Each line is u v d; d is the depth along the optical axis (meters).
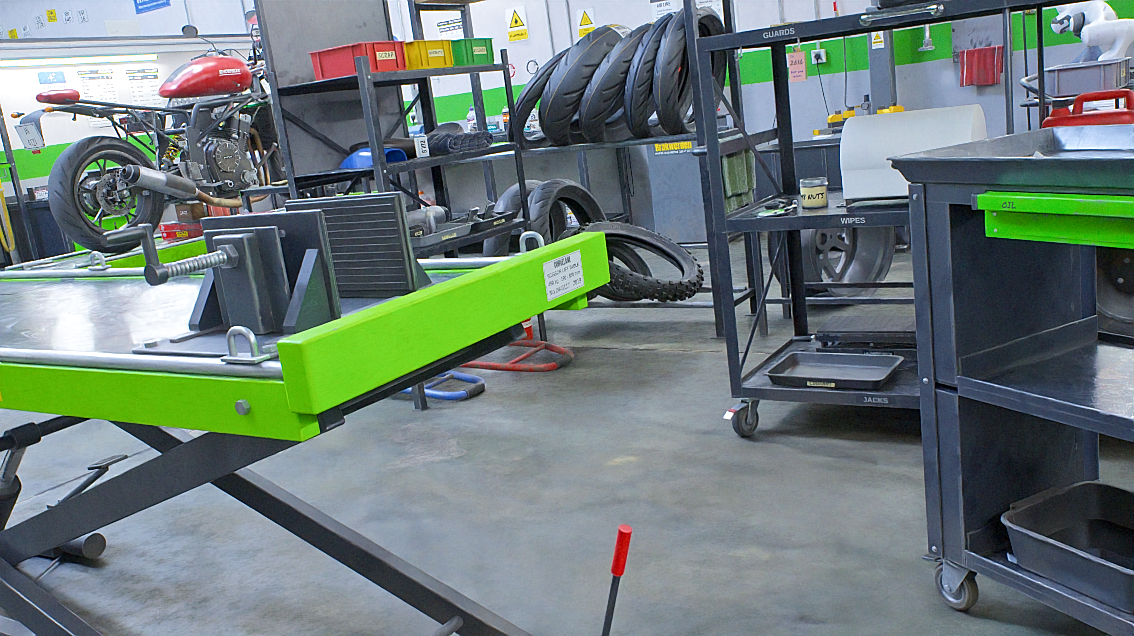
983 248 1.801
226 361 1.202
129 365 1.315
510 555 2.495
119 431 4.083
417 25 4.744
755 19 6.655
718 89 2.951
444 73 3.919
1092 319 1.955
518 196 4.774
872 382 2.892
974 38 5.971
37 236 6.788
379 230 1.564
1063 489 1.923
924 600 2.043
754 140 3.236
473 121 7.873
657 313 4.923
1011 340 1.868
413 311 1.256
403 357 1.241
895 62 6.255
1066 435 1.976
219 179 5.635
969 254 1.788
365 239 1.585
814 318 4.425
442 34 8.026
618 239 4.868
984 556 1.890
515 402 3.766
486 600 2.283
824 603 2.082
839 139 4.164
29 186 7.046
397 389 1.806
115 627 2.389
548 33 7.514
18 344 1.655
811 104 6.601
